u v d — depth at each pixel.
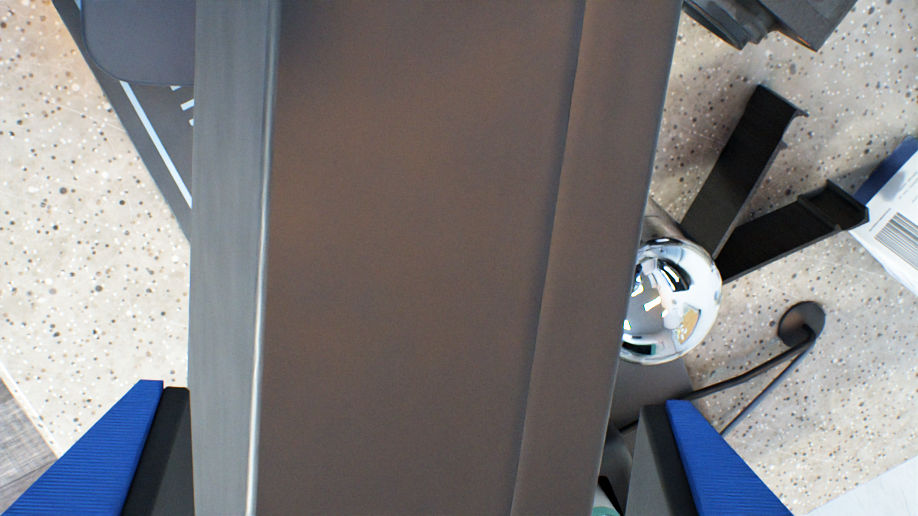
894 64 0.592
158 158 0.514
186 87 0.504
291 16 0.149
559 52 0.160
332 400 0.172
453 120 0.160
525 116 0.163
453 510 0.186
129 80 0.463
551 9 0.157
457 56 0.157
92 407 0.556
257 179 0.159
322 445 0.175
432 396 0.176
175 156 0.515
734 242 0.597
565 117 0.164
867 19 0.578
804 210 0.601
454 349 0.174
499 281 0.172
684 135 0.578
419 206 0.164
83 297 0.533
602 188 0.170
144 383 0.095
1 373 0.539
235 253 0.183
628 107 0.166
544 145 0.165
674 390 0.633
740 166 0.571
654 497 0.091
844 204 0.596
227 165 0.191
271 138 0.155
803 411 0.670
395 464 0.180
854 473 0.700
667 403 0.097
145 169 0.516
